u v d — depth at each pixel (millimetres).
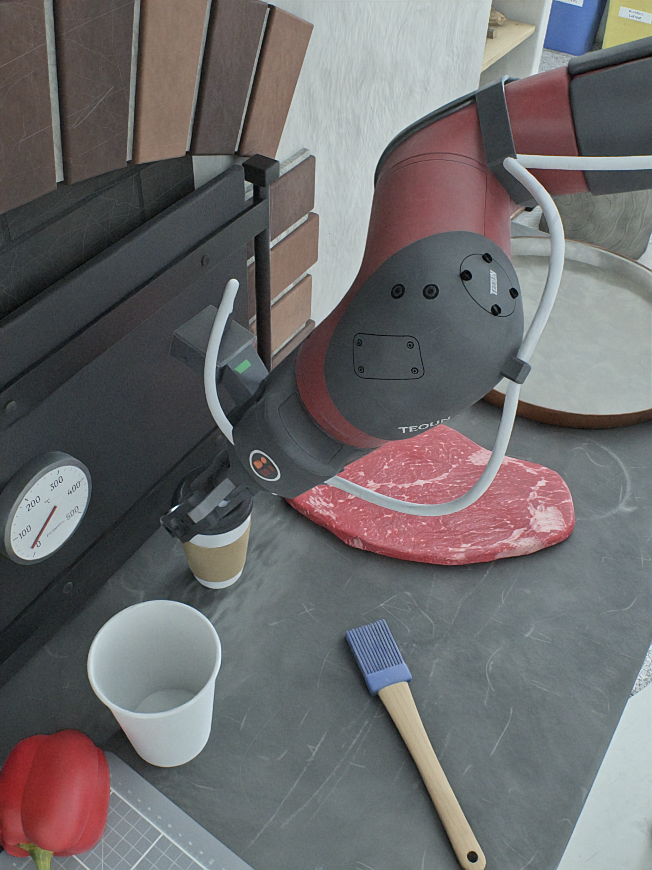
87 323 569
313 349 489
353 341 450
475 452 843
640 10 3894
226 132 638
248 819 601
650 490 837
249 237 693
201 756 633
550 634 717
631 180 484
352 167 868
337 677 683
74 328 560
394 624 720
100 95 511
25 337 523
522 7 3011
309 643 704
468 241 440
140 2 513
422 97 945
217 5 569
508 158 469
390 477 814
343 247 929
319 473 493
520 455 865
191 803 607
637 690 1750
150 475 722
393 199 477
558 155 487
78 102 499
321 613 725
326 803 611
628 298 1061
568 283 1079
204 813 602
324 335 482
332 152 819
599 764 640
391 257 442
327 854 585
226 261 687
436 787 612
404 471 821
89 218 566
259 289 755
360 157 874
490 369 436
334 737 647
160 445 716
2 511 560
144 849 580
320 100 759
